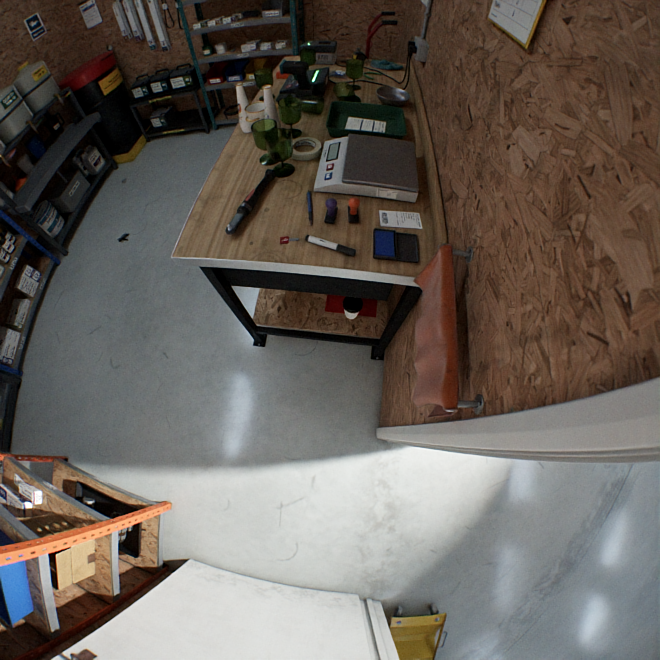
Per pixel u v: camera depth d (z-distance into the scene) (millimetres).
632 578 908
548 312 294
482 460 1369
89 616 489
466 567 1151
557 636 849
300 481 1339
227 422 1432
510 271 392
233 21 1313
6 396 1278
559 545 1141
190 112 2318
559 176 260
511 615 990
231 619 736
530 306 334
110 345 1559
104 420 1393
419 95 971
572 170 234
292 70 866
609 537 1101
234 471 1344
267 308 1432
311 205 793
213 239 751
